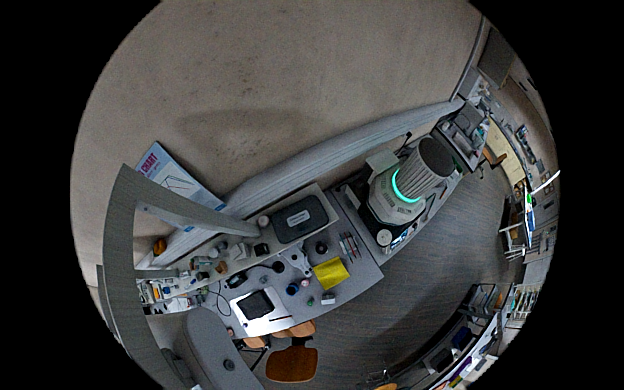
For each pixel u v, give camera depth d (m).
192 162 0.257
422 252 1.358
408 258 1.358
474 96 0.930
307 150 0.466
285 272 0.701
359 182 0.731
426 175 0.328
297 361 0.478
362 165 0.866
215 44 0.097
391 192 0.515
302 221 0.577
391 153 0.586
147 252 0.322
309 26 0.136
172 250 0.369
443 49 0.203
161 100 0.106
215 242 0.580
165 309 0.493
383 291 1.244
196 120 0.192
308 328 0.557
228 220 0.370
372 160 0.575
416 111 0.552
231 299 0.628
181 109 0.151
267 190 0.444
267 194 0.464
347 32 0.164
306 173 0.485
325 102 0.335
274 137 0.357
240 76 0.177
